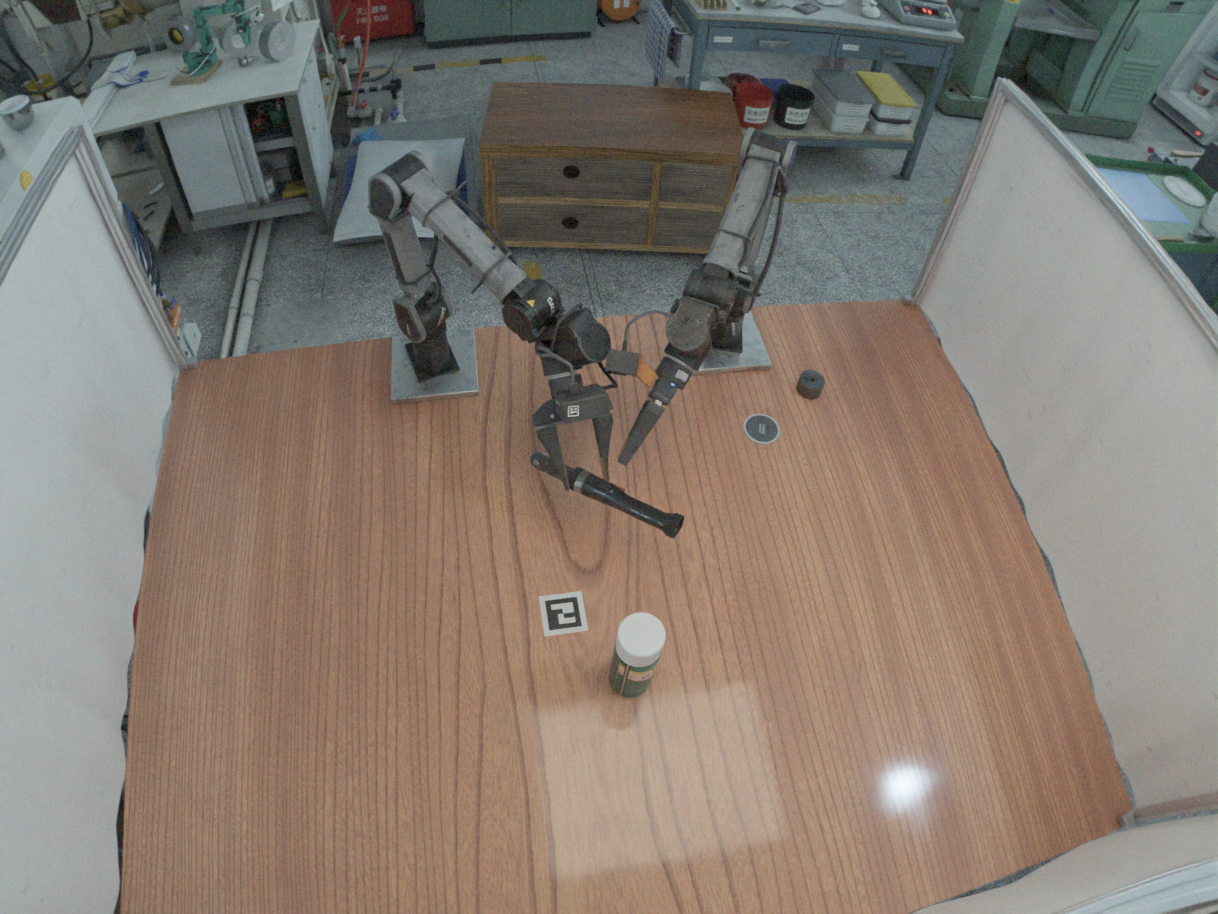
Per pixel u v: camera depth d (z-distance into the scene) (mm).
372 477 1264
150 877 851
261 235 2757
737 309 1358
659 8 2740
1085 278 1029
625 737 1030
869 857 924
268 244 2806
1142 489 951
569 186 2503
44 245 880
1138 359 934
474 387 1365
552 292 1079
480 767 996
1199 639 825
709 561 1197
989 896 764
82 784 824
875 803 971
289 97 2311
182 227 2639
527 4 3657
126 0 2385
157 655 1053
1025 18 3344
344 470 1270
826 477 1298
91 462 1016
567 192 2524
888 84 3028
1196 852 596
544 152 2388
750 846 939
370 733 1014
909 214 3081
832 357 1464
